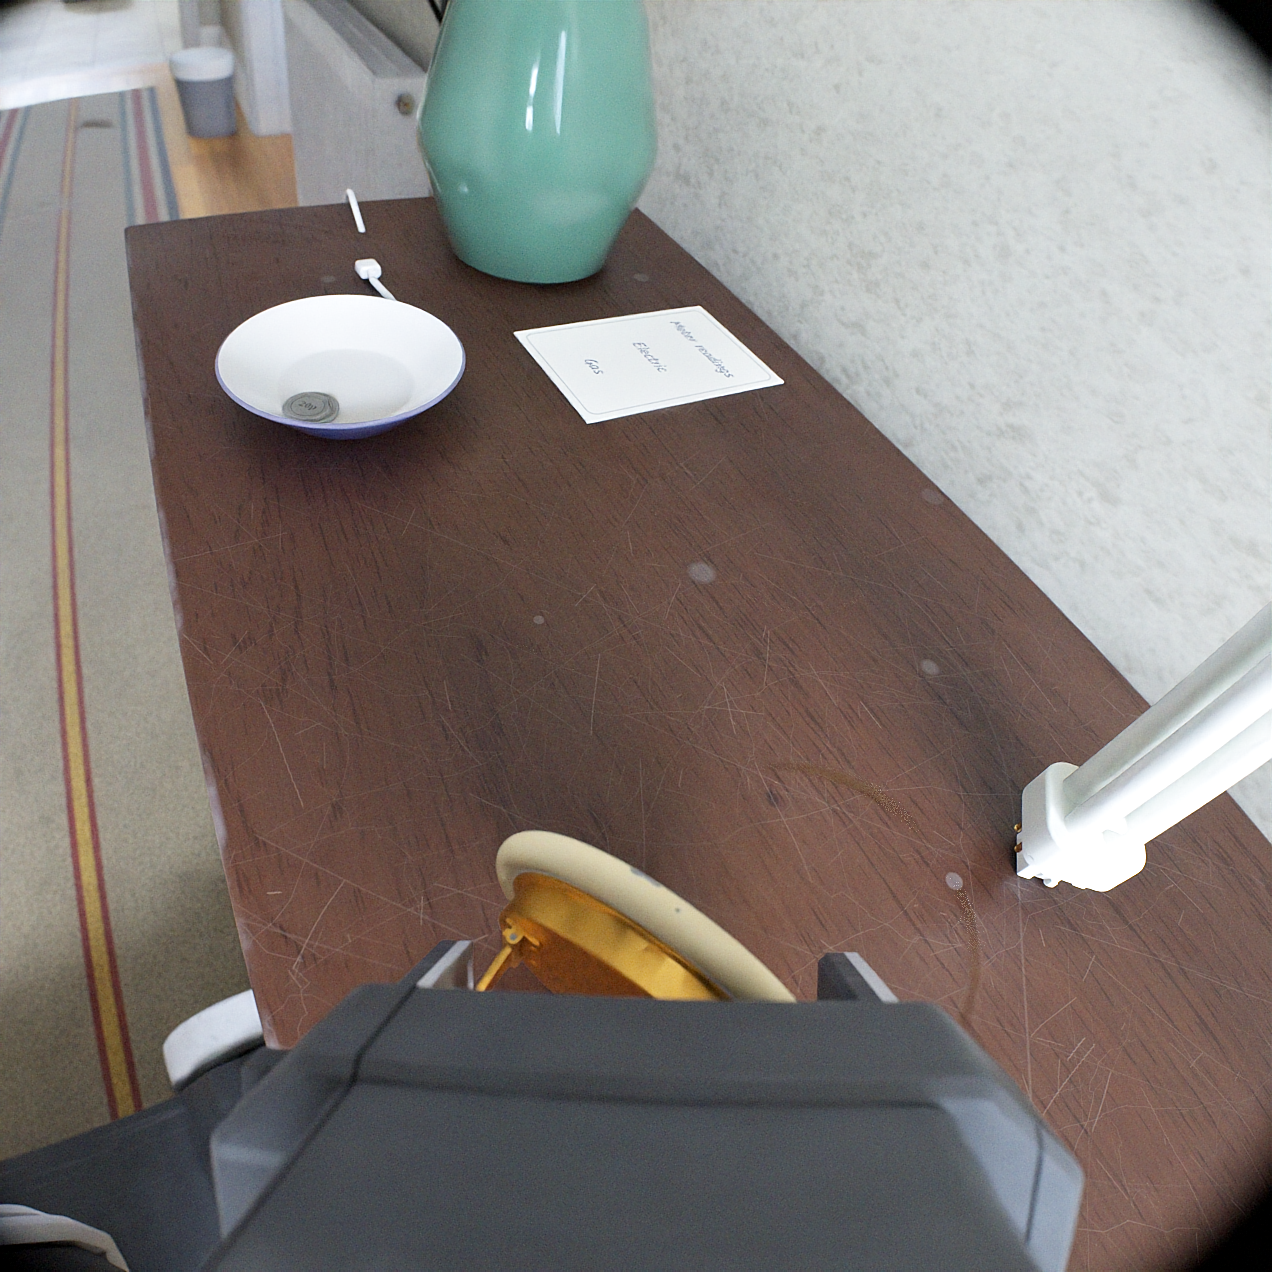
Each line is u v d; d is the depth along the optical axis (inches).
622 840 9.15
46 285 69.72
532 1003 4.44
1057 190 11.75
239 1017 27.06
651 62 14.94
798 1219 2.75
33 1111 29.36
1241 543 10.75
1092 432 12.53
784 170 17.21
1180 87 9.42
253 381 12.81
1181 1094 7.96
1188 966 9.05
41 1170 23.24
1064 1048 8.21
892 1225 2.68
